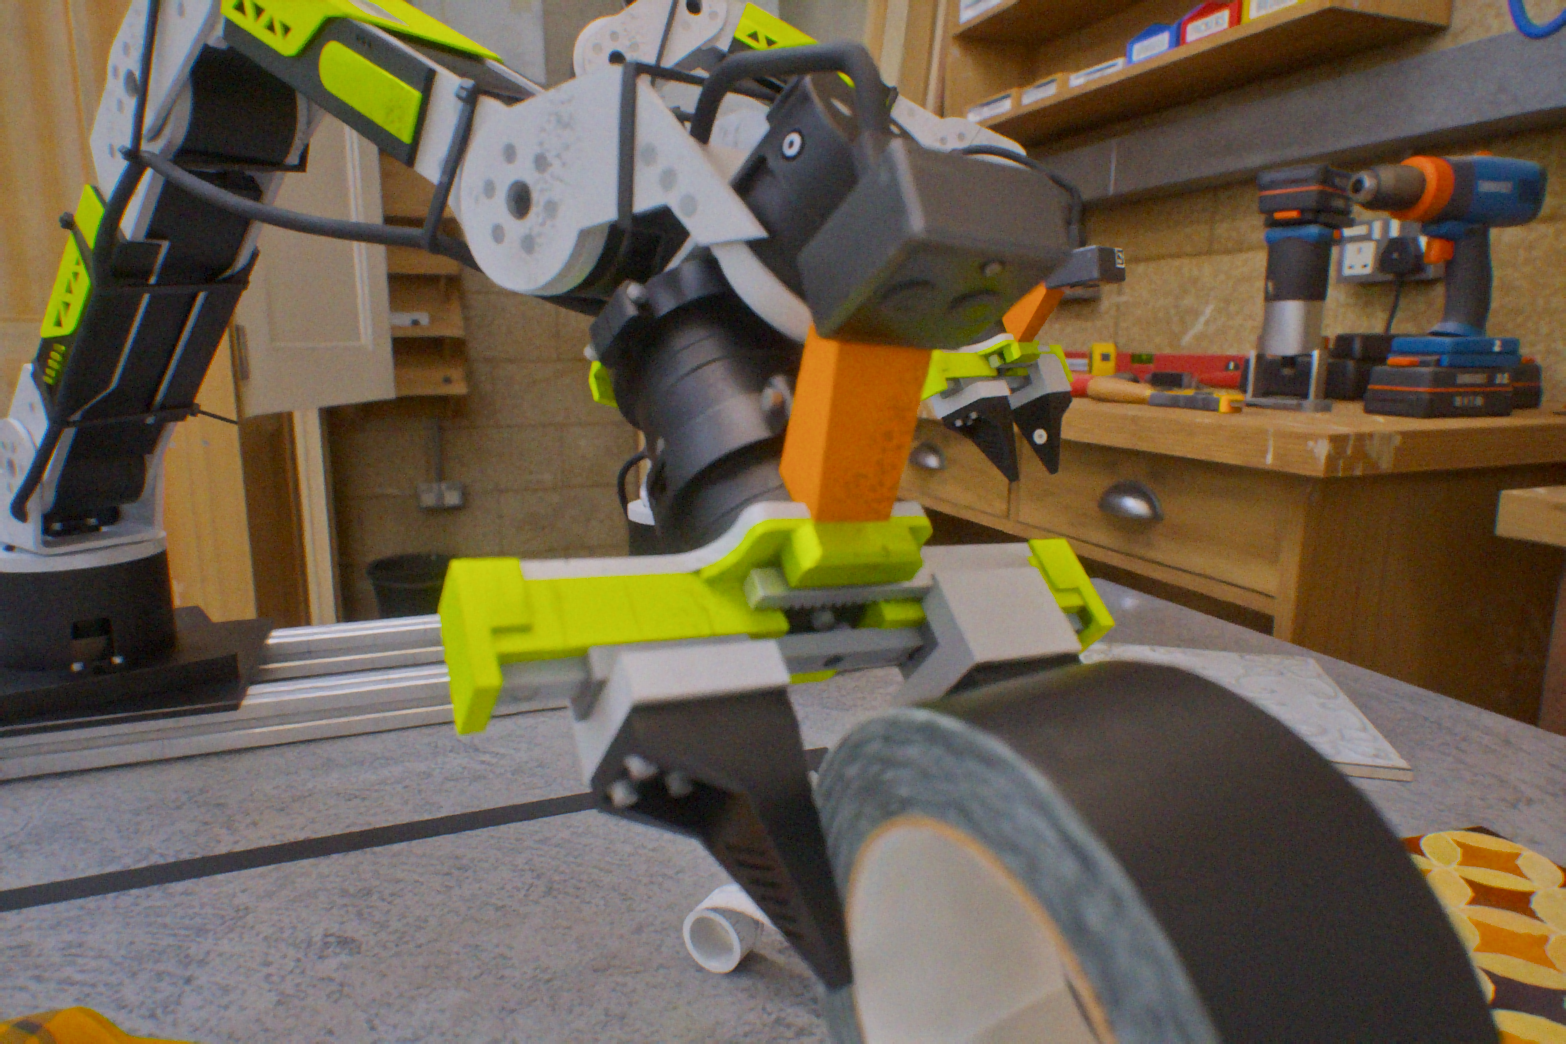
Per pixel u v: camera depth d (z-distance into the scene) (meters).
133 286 0.463
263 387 1.434
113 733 0.560
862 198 0.202
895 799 0.180
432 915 0.420
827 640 0.251
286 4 0.348
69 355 0.476
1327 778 0.152
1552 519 0.807
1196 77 1.542
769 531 0.233
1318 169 1.112
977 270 0.202
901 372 0.235
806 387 0.238
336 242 1.636
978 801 0.158
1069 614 0.295
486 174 0.305
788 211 0.255
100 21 1.192
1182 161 1.605
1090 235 1.972
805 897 0.201
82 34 2.206
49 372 0.510
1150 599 0.930
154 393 0.543
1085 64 1.939
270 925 0.413
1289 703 0.644
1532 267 1.219
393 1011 0.360
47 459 0.521
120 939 0.403
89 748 0.560
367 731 0.611
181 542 1.321
